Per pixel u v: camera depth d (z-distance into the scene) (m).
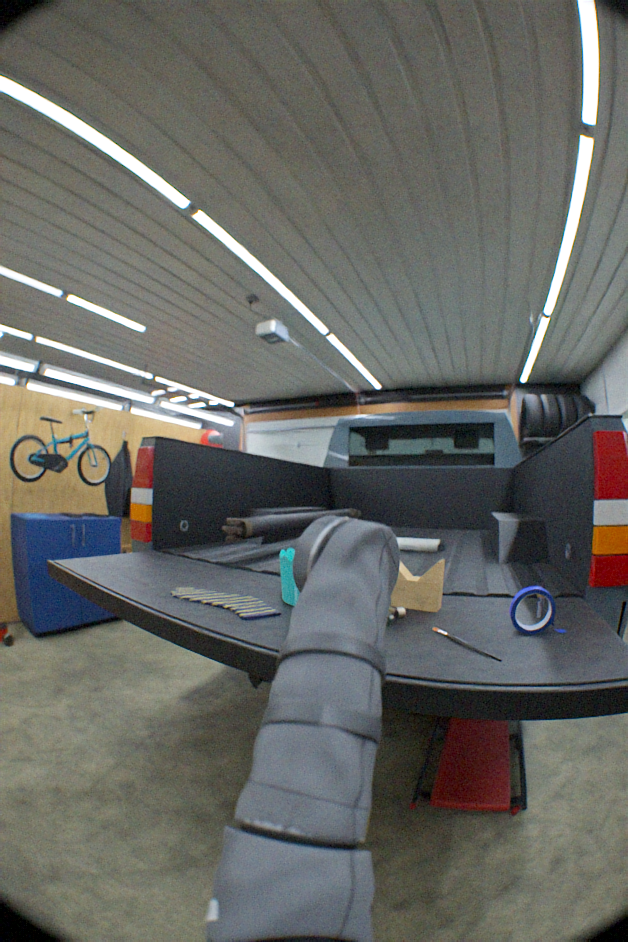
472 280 2.884
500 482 2.648
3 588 1.843
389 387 6.617
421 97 1.091
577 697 0.344
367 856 0.097
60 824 0.470
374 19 0.610
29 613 1.787
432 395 6.267
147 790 0.822
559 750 0.978
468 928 0.238
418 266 2.789
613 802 0.524
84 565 0.984
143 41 0.581
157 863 0.479
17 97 0.520
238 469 2.049
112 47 0.545
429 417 3.010
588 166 1.157
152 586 0.884
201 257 2.679
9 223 1.560
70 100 0.785
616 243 1.777
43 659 1.544
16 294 2.589
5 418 1.947
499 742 1.072
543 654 0.483
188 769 1.012
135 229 2.169
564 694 0.354
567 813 0.589
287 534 2.115
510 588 0.958
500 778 0.843
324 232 2.410
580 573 0.832
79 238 2.081
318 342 4.662
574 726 1.113
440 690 0.434
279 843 0.094
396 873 0.532
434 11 0.503
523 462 2.096
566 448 1.060
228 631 0.640
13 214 1.488
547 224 1.883
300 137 1.457
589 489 0.811
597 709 0.324
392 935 0.271
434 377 5.857
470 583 1.034
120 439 3.062
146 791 0.815
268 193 1.969
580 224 1.750
